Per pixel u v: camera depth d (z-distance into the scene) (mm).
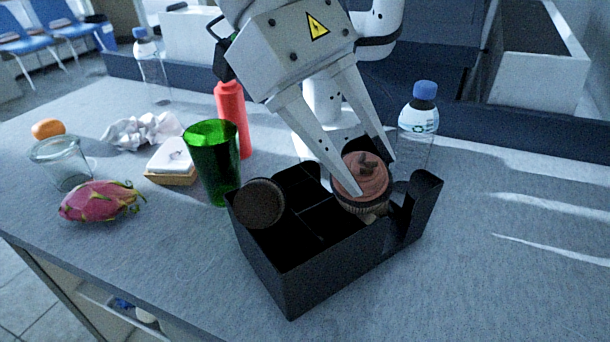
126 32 4585
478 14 803
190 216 583
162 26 990
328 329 414
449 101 707
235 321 427
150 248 529
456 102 707
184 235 548
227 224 564
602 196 583
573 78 623
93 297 953
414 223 475
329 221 465
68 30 3741
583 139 641
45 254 541
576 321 410
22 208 617
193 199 618
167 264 503
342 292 454
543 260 483
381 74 735
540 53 627
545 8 899
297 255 464
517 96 681
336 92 635
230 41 335
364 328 413
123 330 1197
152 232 556
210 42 951
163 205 608
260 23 247
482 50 975
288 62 254
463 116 713
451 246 509
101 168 709
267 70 262
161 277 484
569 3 964
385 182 318
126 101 976
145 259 512
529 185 614
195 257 511
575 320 411
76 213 530
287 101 270
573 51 632
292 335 410
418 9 869
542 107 673
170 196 628
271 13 255
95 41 4102
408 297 444
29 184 674
